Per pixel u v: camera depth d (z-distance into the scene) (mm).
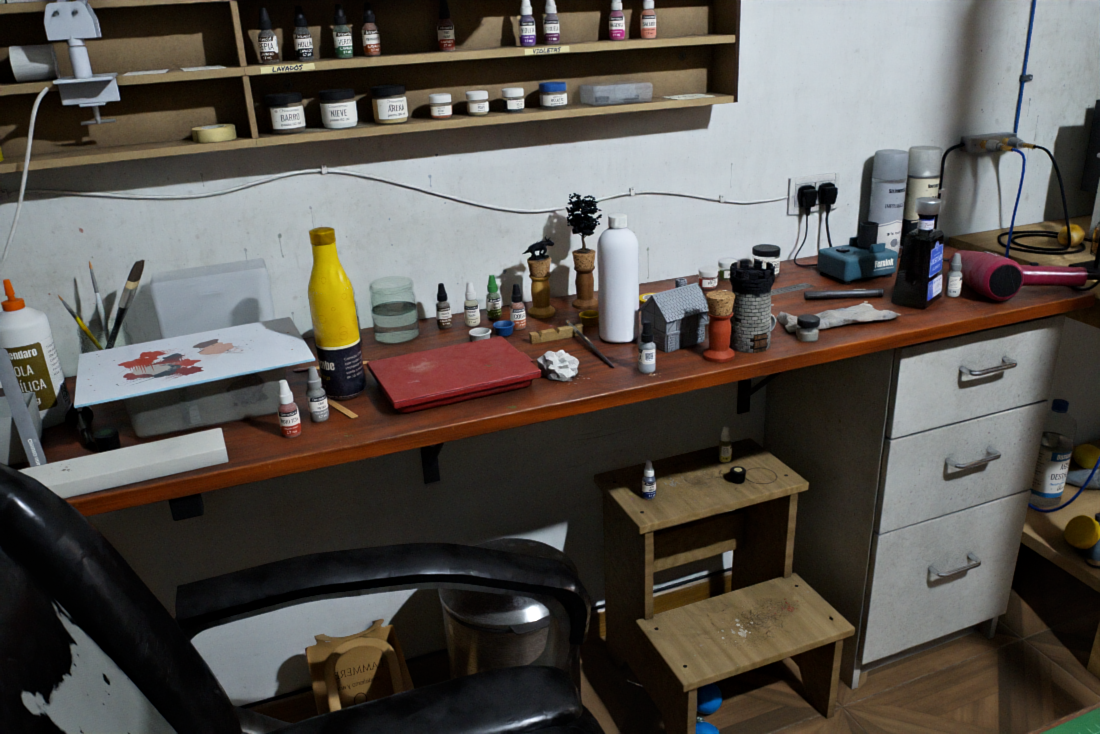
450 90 1418
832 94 1687
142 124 1273
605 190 1586
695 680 1512
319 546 1630
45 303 1314
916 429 1542
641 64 1520
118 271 1336
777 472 1716
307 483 1577
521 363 1265
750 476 1706
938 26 1721
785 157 1699
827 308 1508
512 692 1150
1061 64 1870
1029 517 1992
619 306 1364
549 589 1189
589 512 1832
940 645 1878
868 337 1378
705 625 1643
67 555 867
